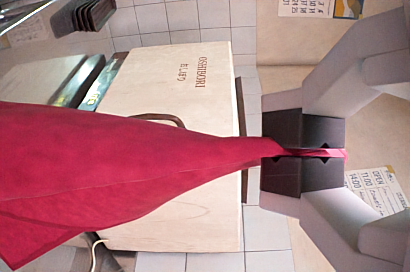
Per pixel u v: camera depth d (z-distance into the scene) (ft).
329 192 0.222
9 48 1.315
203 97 1.888
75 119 0.235
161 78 2.137
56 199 0.366
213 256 2.406
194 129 1.644
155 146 0.223
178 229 2.048
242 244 2.470
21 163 0.202
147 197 0.336
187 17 4.441
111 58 2.595
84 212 0.371
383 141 3.286
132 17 4.455
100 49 2.509
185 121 1.708
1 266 1.171
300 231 2.517
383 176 2.865
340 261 0.170
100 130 0.227
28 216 0.400
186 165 0.222
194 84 2.025
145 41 4.738
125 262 2.328
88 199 0.353
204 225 1.997
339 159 0.237
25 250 0.433
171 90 1.990
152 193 0.330
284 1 4.183
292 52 4.766
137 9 4.363
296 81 4.488
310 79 0.204
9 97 1.336
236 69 4.896
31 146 0.208
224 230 2.033
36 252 0.432
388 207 2.559
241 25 4.494
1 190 0.201
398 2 3.960
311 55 4.776
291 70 4.772
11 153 0.204
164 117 1.529
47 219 0.395
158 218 1.964
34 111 0.240
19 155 0.204
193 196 1.778
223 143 0.232
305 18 4.346
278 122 0.236
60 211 0.379
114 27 4.571
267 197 0.245
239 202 1.813
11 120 0.223
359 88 0.197
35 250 0.430
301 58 4.829
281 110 0.236
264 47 4.741
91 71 2.336
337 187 0.235
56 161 0.208
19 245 0.431
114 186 0.332
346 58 0.172
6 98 1.312
